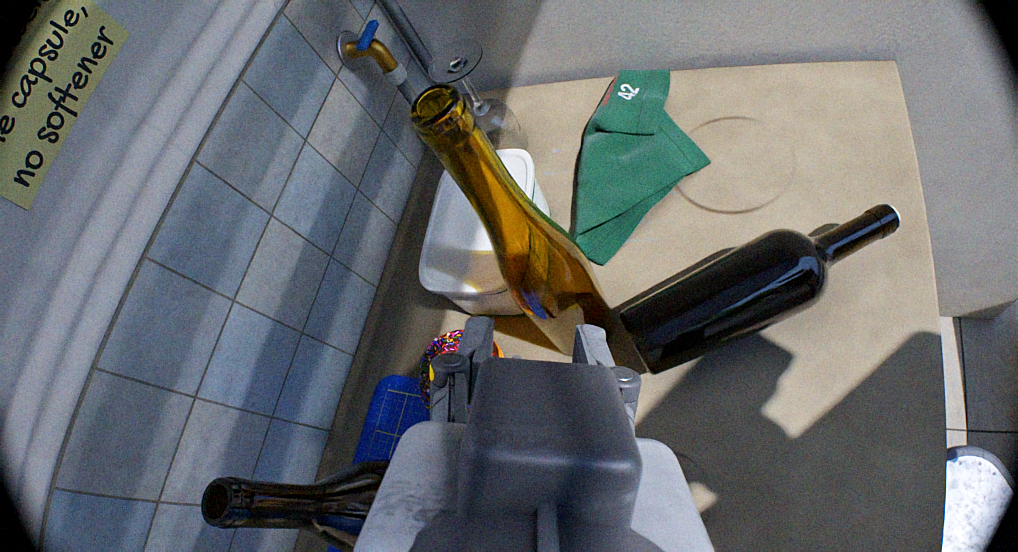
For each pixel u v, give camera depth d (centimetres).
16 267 29.3
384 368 60.6
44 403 31.2
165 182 39.9
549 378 10.2
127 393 36.8
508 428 8.4
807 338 44.6
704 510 41.7
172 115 39.9
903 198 46.3
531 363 10.8
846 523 37.1
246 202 47.0
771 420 42.8
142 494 37.8
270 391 50.9
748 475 41.6
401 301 64.2
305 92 52.8
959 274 93.9
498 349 52.0
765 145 54.7
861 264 45.4
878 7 49.1
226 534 45.7
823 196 49.7
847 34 53.7
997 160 62.7
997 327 106.4
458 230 52.3
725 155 56.1
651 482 10.3
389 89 66.4
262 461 50.0
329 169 57.1
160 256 39.2
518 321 56.6
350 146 60.1
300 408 54.9
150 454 38.6
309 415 56.2
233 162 45.2
